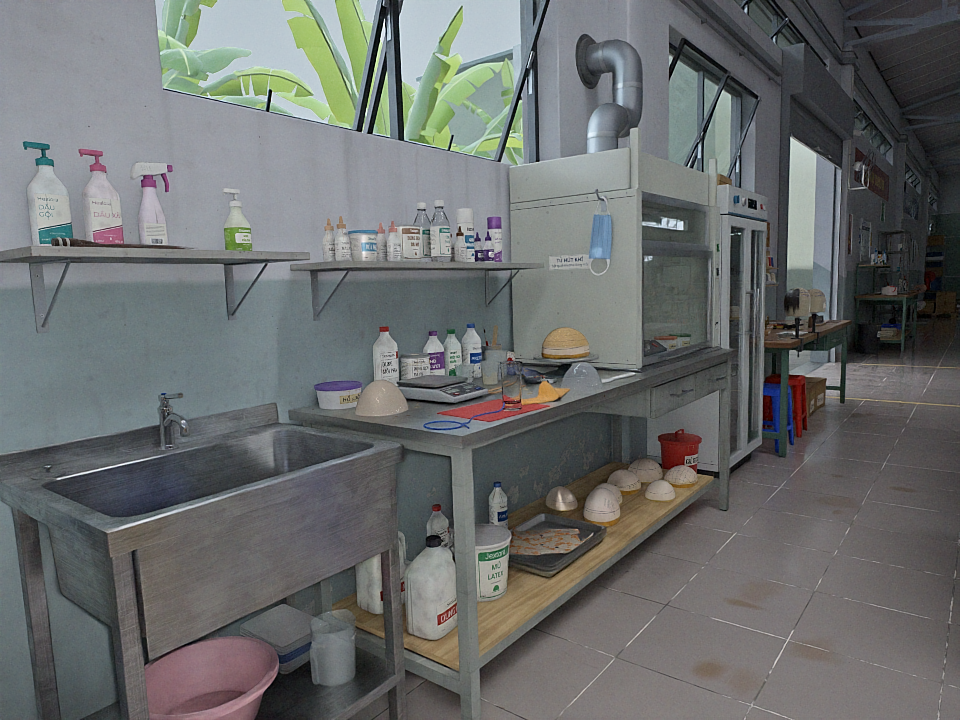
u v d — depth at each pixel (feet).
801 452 14.774
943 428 16.582
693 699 6.230
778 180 21.351
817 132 24.422
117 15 5.247
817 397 19.330
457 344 8.290
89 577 4.271
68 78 4.994
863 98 33.612
